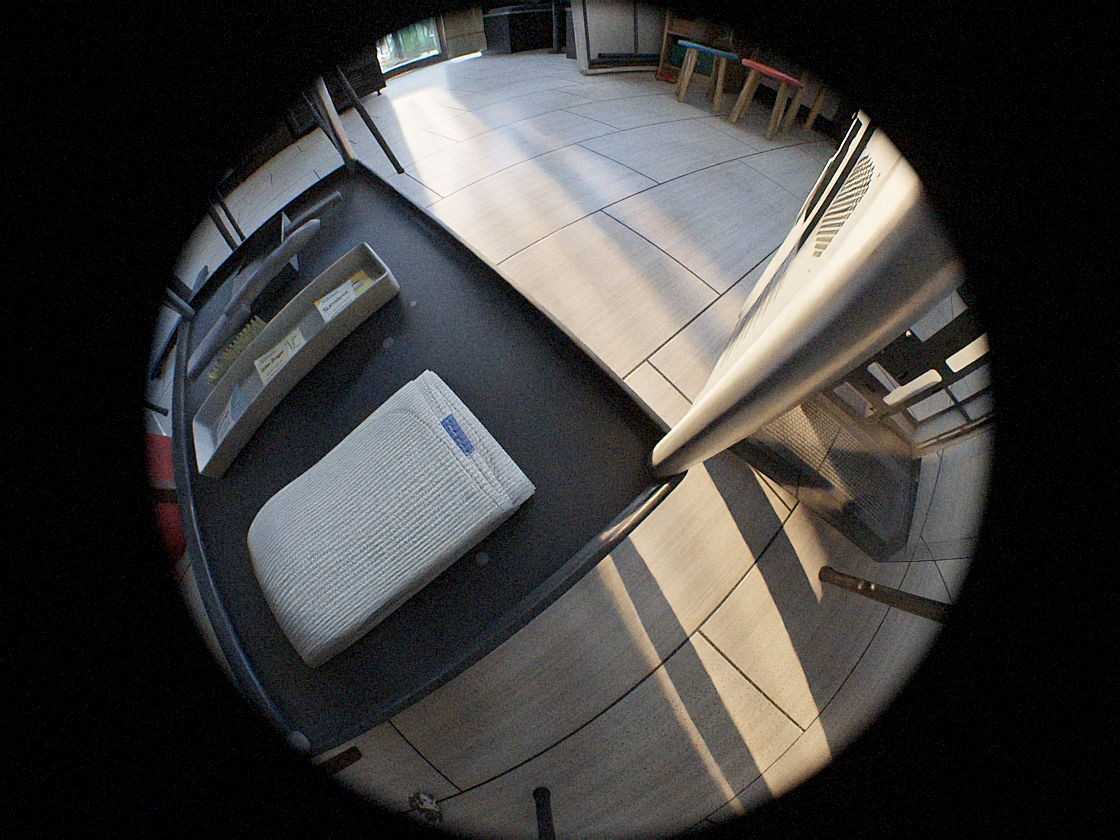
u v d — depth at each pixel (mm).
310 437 223
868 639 274
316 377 242
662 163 608
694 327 435
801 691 262
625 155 617
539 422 227
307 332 257
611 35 820
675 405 395
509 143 646
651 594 321
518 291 241
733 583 321
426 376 226
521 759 247
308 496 182
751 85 608
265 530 164
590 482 213
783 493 355
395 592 170
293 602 147
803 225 240
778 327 70
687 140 677
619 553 337
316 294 260
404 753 238
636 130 686
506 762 245
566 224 511
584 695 281
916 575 296
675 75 1052
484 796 220
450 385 237
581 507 208
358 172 382
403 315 261
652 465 205
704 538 340
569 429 226
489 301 264
